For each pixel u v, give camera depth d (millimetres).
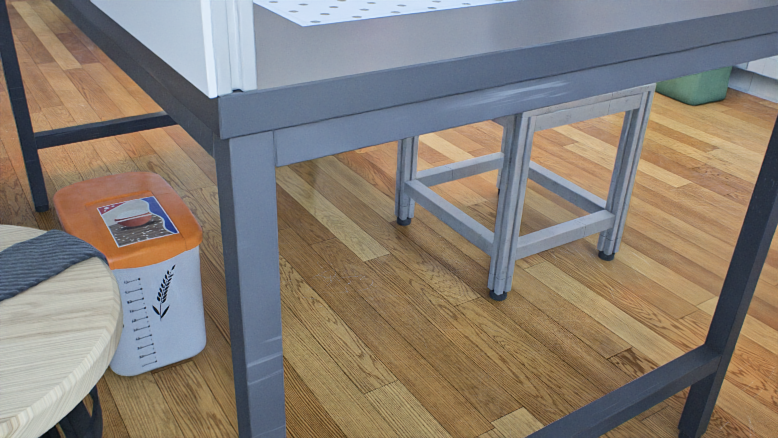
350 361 1480
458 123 640
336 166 2307
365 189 2170
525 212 2076
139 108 2696
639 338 1580
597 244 1862
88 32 842
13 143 2377
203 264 1779
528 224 2014
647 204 2148
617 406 1080
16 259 645
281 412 674
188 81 538
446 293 1705
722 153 2510
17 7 3983
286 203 2074
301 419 1332
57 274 634
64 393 515
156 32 556
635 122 1668
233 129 509
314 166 2301
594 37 675
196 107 537
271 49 597
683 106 2926
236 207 550
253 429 663
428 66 581
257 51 590
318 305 1646
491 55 613
